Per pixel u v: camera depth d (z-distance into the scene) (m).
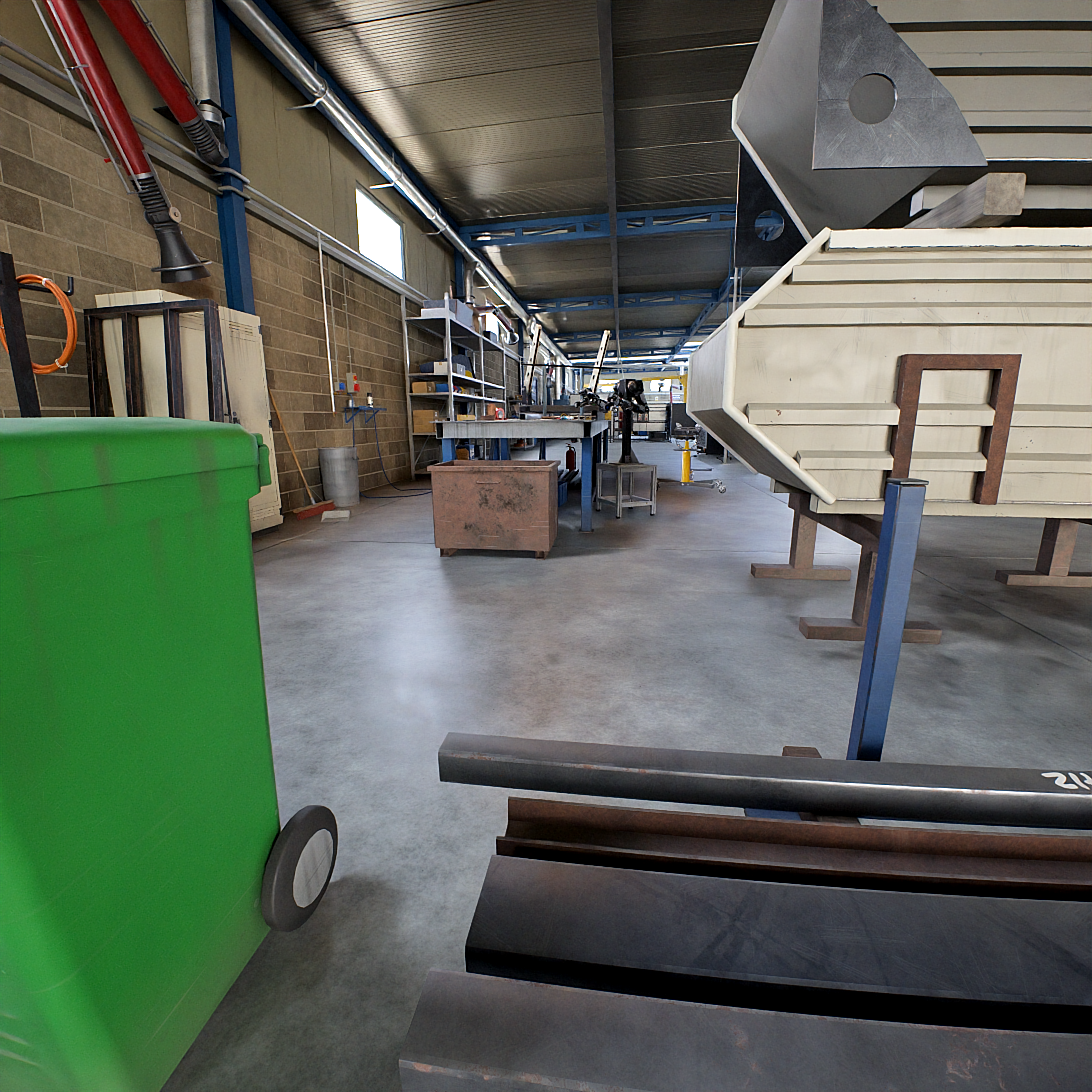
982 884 0.573
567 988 0.442
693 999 0.475
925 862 0.645
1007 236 1.578
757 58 2.079
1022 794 0.691
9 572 0.436
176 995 0.645
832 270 1.676
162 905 0.620
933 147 1.520
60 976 0.496
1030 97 1.492
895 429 1.772
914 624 2.031
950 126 1.501
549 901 0.548
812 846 0.671
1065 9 1.397
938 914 0.518
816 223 2.420
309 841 0.873
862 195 2.014
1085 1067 0.361
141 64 2.994
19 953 0.469
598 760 0.783
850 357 1.762
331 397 5.668
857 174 1.961
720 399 1.973
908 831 0.650
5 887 0.448
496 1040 0.401
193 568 0.647
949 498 1.819
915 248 1.636
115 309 2.931
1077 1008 0.423
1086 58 1.418
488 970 0.502
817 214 2.366
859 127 1.534
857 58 1.491
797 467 1.835
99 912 0.535
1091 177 1.605
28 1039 0.521
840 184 2.087
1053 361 1.672
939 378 1.736
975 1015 0.437
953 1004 0.437
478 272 10.600
